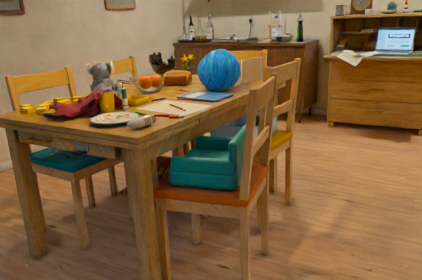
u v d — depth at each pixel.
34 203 2.090
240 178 1.687
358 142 3.714
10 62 3.387
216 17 5.058
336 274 1.896
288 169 2.512
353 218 2.389
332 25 3.931
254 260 2.033
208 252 2.120
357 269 1.925
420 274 1.868
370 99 3.938
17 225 2.500
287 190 2.556
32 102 3.603
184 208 1.707
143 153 1.580
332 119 4.184
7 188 3.066
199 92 2.215
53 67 3.741
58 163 2.109
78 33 3.932
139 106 2.000
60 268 2.045
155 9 4.824
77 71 3.975
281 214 2.477
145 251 1.690
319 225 2.330
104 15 4.178
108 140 1.567
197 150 1.922
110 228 2.410
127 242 2.252
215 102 2.007
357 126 4.209
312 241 2.174
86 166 2.125
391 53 3.599
